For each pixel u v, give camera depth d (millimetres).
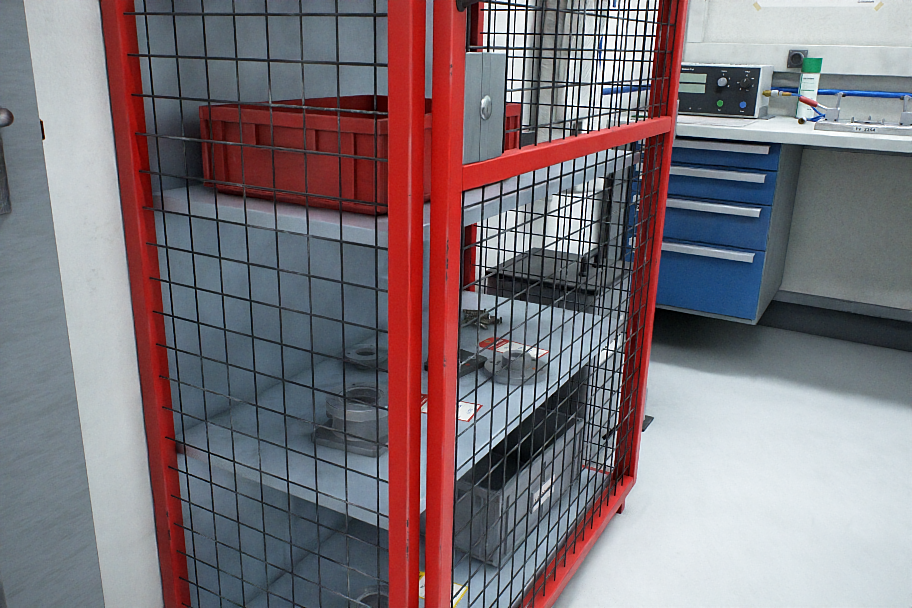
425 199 1086
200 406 1267
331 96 1418
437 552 1004
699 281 2706
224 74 1191
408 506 968
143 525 1226
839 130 2458
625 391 1702
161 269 1150
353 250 1557
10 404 768
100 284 1083
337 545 1629
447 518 1000
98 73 1026
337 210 1021
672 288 2760
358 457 1175
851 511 1978
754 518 1938
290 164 1030
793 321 3241
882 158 2935
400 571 1001
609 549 1803
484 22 1890
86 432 1105
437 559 1007
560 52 2144
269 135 1035
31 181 745
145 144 1067
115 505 1172
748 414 2494
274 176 955
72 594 869
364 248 1589
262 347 1372
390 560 1004
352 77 1461
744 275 2627
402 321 897
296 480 1110
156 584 1272
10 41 706
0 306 742
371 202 889
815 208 3091
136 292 1118
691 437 2336
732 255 2596
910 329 3035
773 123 2690
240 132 963
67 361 812
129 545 1208
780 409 2535
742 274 2629
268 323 1375
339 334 1565
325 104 1294
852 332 3140
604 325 1764
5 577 796
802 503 2007
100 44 1021
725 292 2672
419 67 821
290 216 983
